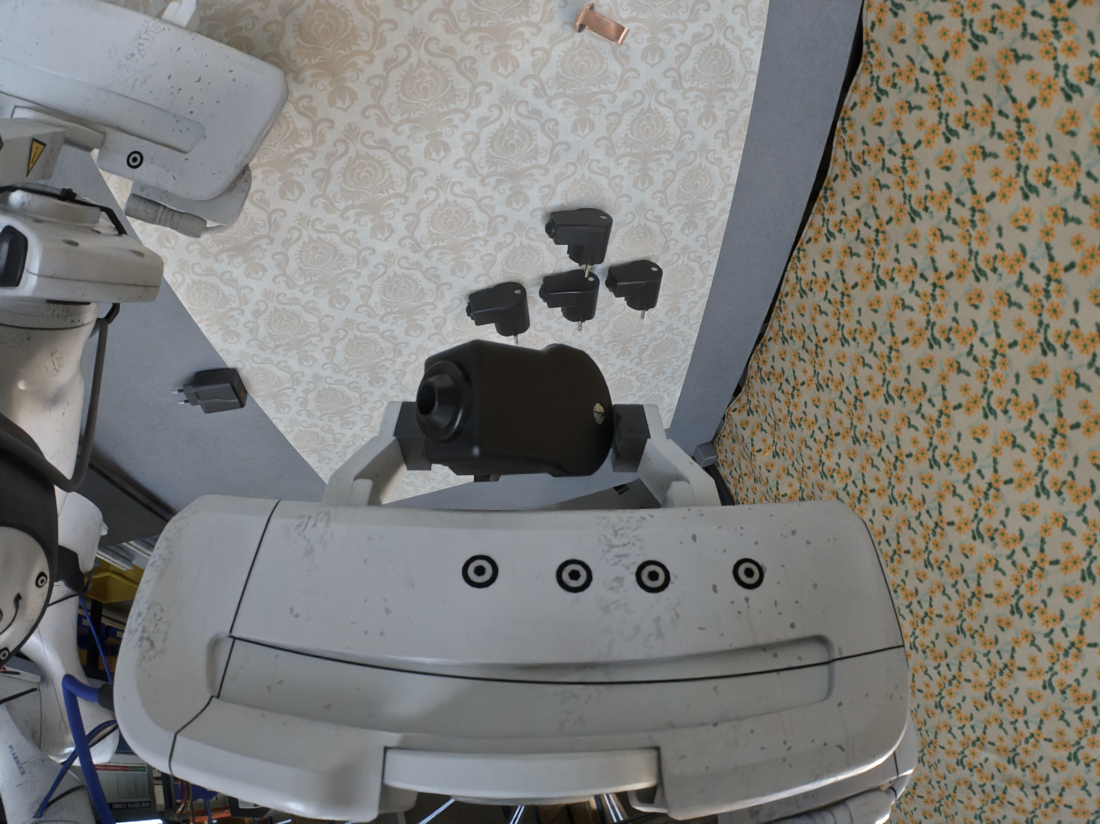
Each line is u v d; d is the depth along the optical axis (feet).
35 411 0.442
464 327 1.702
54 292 0.335
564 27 0.937
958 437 1.188
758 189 1.509
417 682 0.272
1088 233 0.585
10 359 0.385
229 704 0.235
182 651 0.251
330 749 0.217
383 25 0.825
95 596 4.827
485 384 0.355
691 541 0.344
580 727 0.256
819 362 1.880
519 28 0.917
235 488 2.067
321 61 0.846
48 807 0.619
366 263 1.362
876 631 0.282
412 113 1.033
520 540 0.342
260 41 0.749
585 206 1.419
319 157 1.045
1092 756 0.521
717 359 2.337
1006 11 0.512
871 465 1.674
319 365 1.631
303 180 1.080
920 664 1.417
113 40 0.340
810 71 1.128
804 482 2.223
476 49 0.938
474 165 1.208
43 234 0.310
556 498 3.134
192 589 0.288
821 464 2.004
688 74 1.103
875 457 1.636
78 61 0.323
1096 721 0.552
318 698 0.256
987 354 1.028
